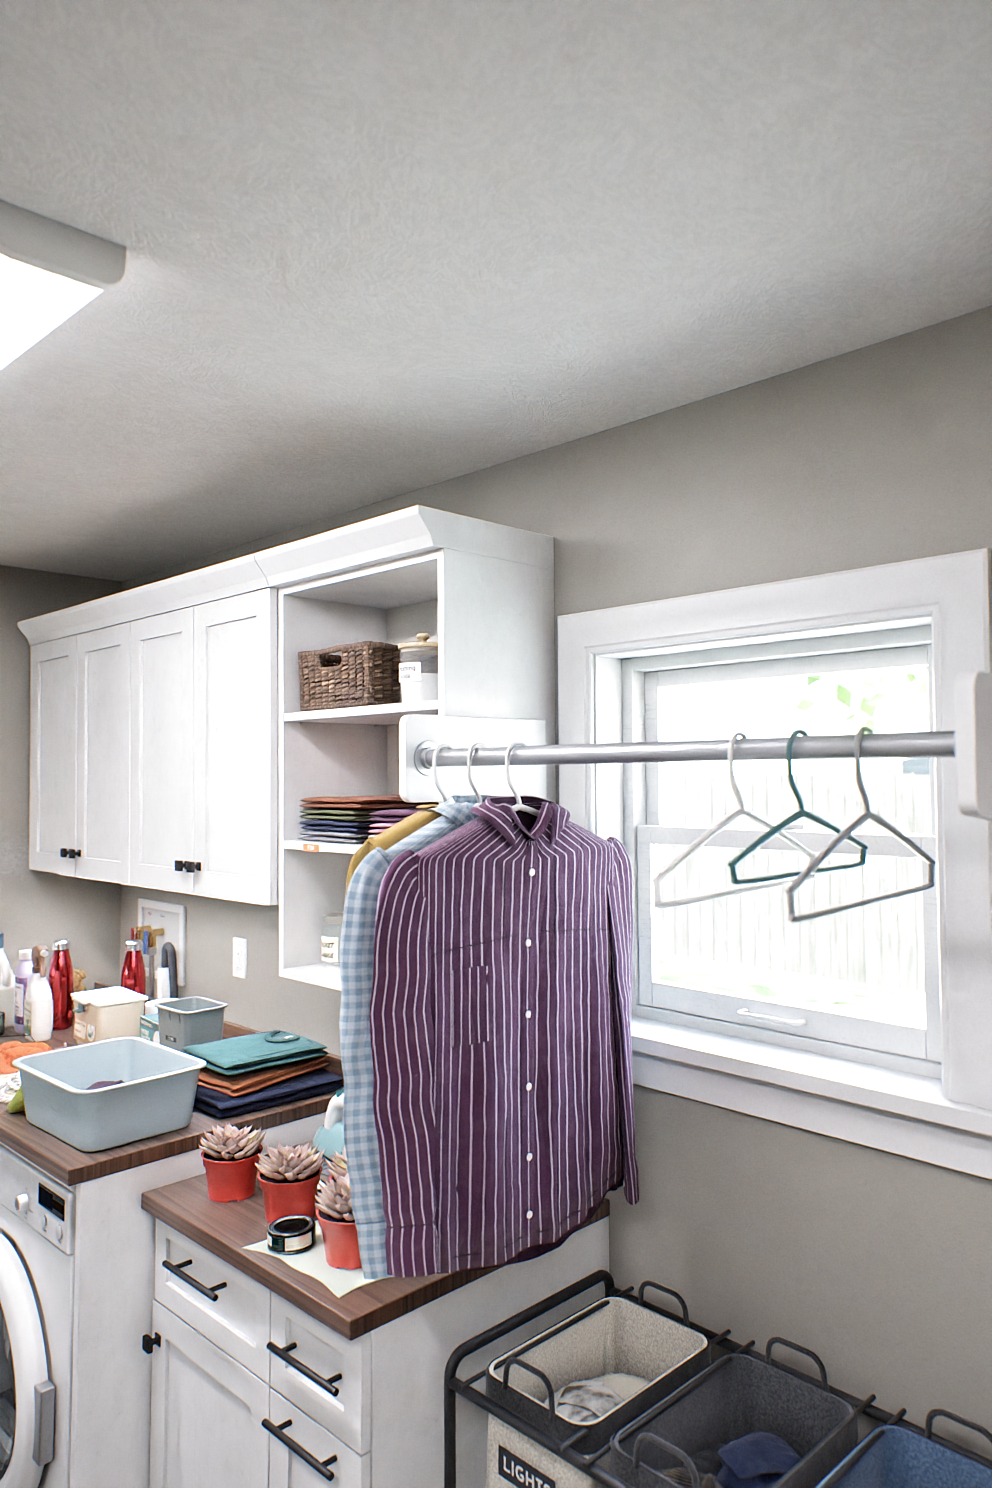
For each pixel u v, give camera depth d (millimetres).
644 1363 1842
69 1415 2028
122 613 2842
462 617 1980
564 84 1049
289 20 961
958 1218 1564
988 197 1264
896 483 1646
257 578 2353
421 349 1680
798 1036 1848
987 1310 1534
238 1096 2318
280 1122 2322
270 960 2918
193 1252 1990
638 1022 2048
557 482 2164
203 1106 2322
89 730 3034
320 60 1013
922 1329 1601
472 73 1032
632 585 2019
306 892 2363
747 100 1077
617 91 1060
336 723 2433
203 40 987
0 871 3323
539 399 1904
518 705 2082
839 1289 1696
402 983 1529
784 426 1789
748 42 994
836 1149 1702
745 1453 1552
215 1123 2245
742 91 1063
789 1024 1828
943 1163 1566
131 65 1021
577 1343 1823
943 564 1574
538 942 1707
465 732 1950
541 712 2129
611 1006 1823
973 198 1265
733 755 1405
